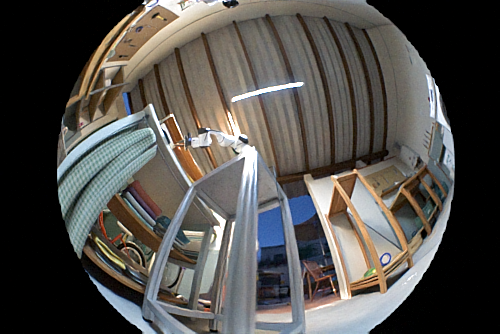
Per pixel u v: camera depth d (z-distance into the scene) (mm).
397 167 1551
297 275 338
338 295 844
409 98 761
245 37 1474
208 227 884
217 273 502
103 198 168
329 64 1603
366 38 846
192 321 222
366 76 1474
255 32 1395
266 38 1475
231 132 2296
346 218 1350
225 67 1817
